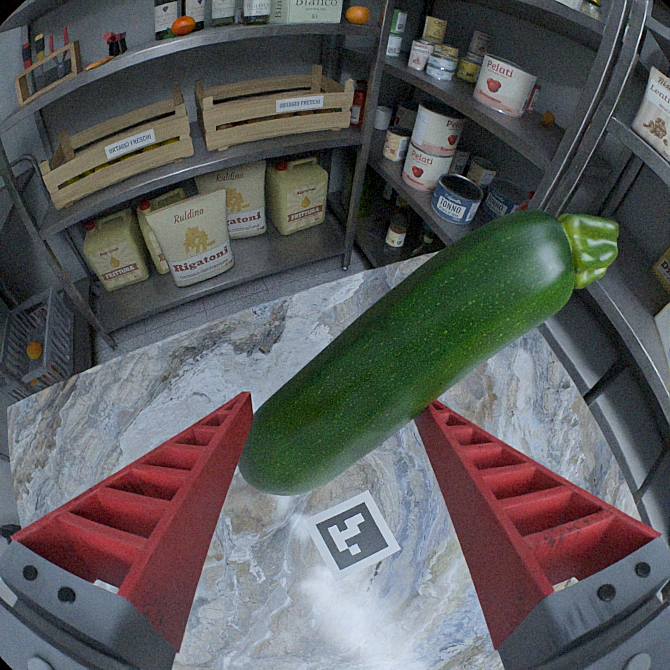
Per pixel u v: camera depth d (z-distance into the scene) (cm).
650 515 55.9
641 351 47.7
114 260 112.4
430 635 28.4
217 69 90.0
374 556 34.1
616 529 5.1
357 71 114.7
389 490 38.6
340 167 161.2
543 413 45.8
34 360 100.5
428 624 29.3
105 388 40.5
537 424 44.8
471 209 94.4
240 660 24.6
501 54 79.7
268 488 15.1
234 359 45.6
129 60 45.8
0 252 88.2
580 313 90.9
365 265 166.7
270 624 28.1
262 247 144.8
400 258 146.7
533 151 56.1
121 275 120.3
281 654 25.9
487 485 7.5
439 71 74.2
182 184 127.5
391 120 141.0
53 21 28.8
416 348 9.6
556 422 45.2
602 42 25.1
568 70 61.2
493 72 59.0
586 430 44.7
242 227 138.5
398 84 127.4
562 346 82.9
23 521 26.5
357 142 103.0
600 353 83.4
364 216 159.9
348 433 11.8
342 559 33.6
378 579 32.5
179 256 113.4
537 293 7.6
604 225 6.7
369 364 10.5
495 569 5.7
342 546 34.4
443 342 9.1
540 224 7.4
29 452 32.6
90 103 72.0
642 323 50.7
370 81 84.1
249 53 89.6
